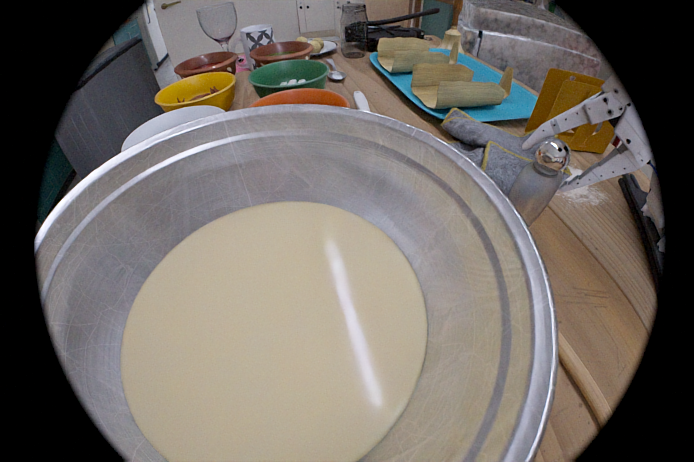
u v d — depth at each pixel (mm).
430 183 210
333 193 275
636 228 292
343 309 207
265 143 260
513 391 103
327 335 195
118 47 1622
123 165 206
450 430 122
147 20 3184
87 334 168
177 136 228
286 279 225
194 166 248
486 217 168
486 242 166
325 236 255
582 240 283
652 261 250
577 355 204
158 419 157
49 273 155
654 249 239
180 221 251
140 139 352
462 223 187
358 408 164
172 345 190
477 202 175
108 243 204
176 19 1520
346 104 363
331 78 571
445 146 196
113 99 1550
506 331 129
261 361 183
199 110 384
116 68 1555
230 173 266
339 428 157
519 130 438
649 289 237
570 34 922
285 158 270
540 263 128
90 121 1382
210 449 148
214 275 229
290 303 211
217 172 261
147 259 229
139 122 1863
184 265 236
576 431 167
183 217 253
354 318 202
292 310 208
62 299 160
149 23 3213
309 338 193
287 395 169
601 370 193
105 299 192
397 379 174
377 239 251
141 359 182
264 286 222
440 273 202
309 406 165
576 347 208
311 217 271
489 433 100
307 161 270
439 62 579
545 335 106
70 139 1416
